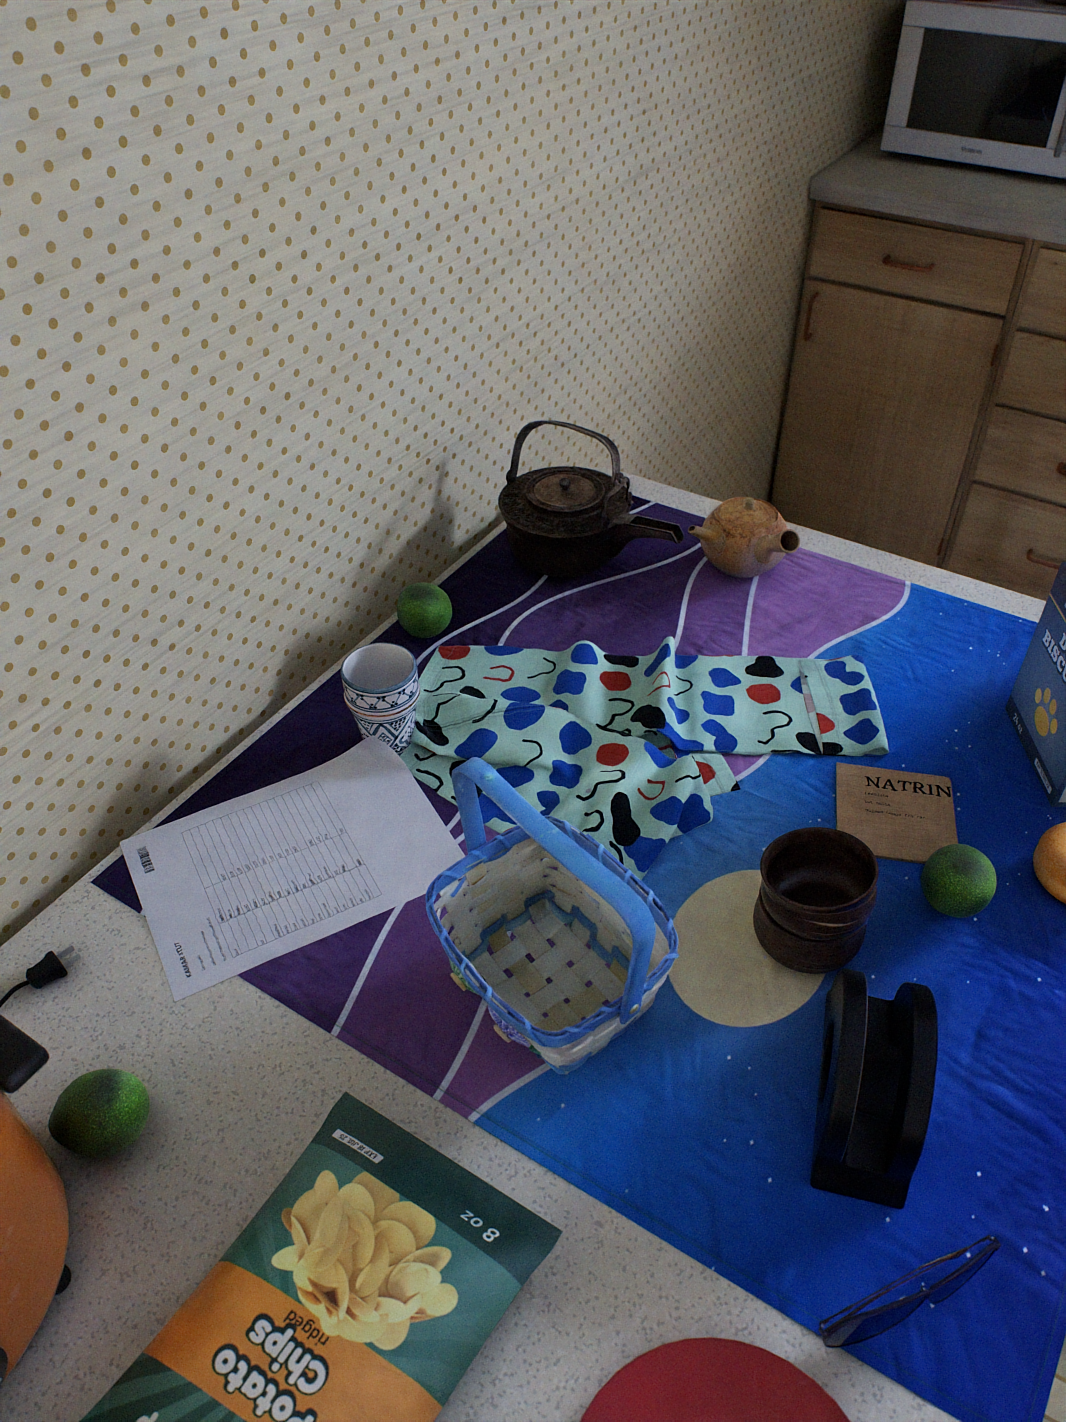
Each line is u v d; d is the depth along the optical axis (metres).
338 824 1.087
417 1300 0.699
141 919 1.005
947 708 1.200
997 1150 0.827
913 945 0.968
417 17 1.051
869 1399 0.704
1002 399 2.178
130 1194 0.814
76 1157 0.836
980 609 1.333
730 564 1.352
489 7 1.135
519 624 1.325
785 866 0.968
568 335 1.529
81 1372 0.723
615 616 1.334
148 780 1.122
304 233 1.030
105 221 0.845
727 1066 0.884
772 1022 0.914
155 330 0.924
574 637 1.305
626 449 1.834
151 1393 0.667
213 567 1.091
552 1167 0.824
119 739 1.065
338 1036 0.911
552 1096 0.868
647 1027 0.912
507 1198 0.775
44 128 0.775
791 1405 0.684
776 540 1.287
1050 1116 0.846
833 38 1.957
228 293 0.978
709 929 0.986
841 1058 0.781
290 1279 0.705
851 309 2.233
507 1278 0.726
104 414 0.911
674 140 1.586
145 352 0.924
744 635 1.302
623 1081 0.876
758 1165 0.822
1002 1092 0.862
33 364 0.837
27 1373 0.723
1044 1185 0.805
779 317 2.245
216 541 1.081
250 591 1.152
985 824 1.073
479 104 1.180
